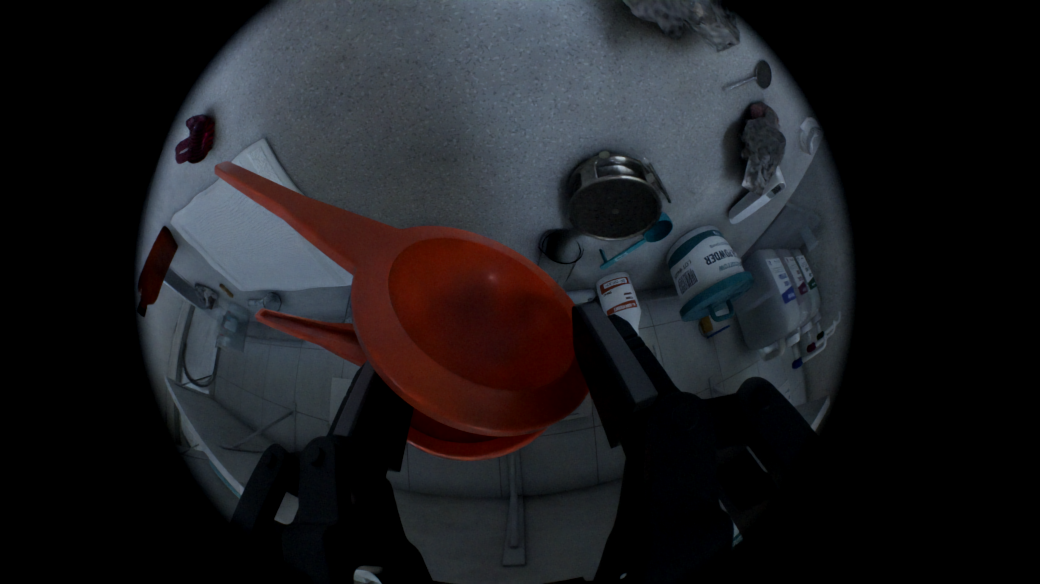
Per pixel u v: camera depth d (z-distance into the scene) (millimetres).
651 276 430
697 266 278
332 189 210
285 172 169
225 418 306
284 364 504
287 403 440
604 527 163
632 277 428
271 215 211
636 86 130
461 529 204
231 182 53
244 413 400
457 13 84
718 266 246
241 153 119
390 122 160
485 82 140
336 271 341
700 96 115
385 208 249
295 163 166
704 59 78
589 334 53
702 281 266
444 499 319
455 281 106
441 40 103
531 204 263
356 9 59
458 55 117
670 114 145
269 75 72
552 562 113
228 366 493
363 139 168
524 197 253
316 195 211
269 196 59
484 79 137
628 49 100
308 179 189
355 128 156
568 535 166
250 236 229
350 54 94
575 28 93
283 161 158
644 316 499
